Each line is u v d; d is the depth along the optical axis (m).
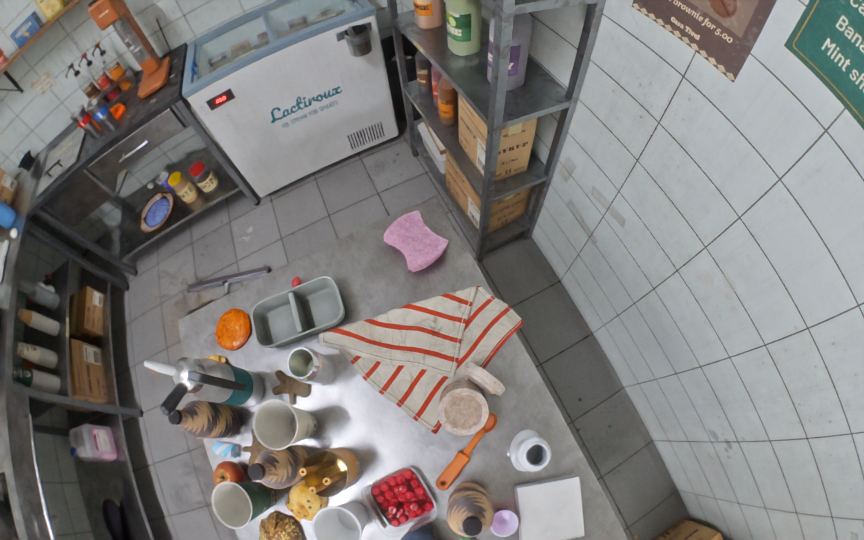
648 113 0.743
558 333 1.583
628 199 0.974
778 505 0.617
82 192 1.220
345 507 0.524
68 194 1.168
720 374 0.823
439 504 0.591
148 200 1.853
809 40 0.287
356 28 1.325
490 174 1.124
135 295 1.797
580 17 0.769
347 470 0.539
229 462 0.591
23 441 0.660
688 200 0.746
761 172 0.511
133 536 1.044
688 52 0.543
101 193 1.303
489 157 1.048
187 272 1.835
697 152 0.656
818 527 0.444
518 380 0.681
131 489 1.151
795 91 0.363
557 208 1.414
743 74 0.450
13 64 0.772
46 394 0.888
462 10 0.913
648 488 1.250
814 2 0.239
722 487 0.899
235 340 0.733
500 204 1.466
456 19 0.947
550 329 1.594
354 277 0.793
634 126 0.812
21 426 0.682
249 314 0.770
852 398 0.383
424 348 0.717
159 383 1.565
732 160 0.571
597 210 1.155
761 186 0.524
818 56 0.287
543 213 1.552
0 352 0.728
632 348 1.277
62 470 1.078
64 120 1.235
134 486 1.160
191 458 1.401
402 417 0.665
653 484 1.254
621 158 0.922
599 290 1.365
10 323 0.796
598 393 1.456
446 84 1.275
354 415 0.671
